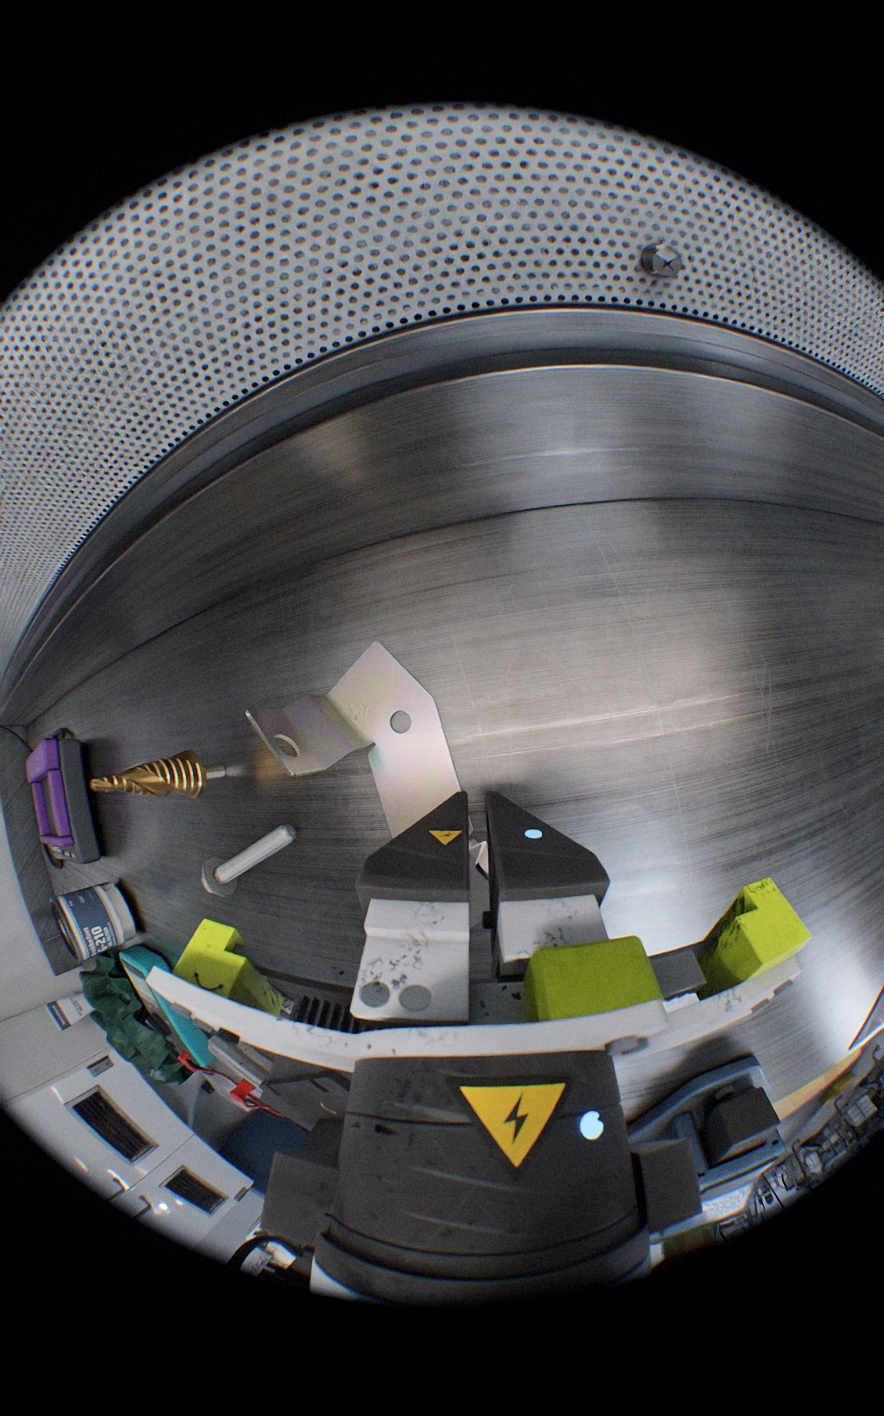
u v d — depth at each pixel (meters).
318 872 0.175
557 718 0.154
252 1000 0.058
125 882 0.228
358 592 0.178
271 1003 0.065
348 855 0.172
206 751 0.198
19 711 0.264
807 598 0.124
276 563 0.174
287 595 0.189
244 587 0.191
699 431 0.090
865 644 0.110
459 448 0.113
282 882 0.180
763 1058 0.094
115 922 0.192
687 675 0.142
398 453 0.111
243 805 0.189
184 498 0.101
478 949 0.155
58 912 0.138
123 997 0.219
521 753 0.157
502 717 0.159
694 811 0.137
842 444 0.057
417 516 0.158
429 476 0.128
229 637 0.198
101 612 0.152
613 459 0.119
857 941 0.089
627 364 0.067
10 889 0.218
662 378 0.068
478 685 0.162
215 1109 0.370
